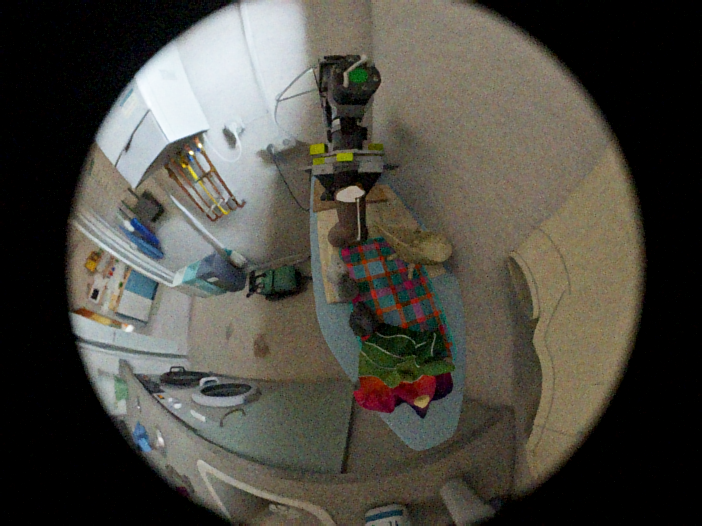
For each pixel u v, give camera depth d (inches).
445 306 9.09
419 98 6.69
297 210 33.96
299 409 13.77
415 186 14.91
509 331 5.56
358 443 6.69
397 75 6.33
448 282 10.07
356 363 7.58
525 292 2.92
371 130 19.61
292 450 4.85
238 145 14.39
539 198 2.72
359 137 6.71
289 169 23.43
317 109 14.08
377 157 7.28
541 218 2.94
